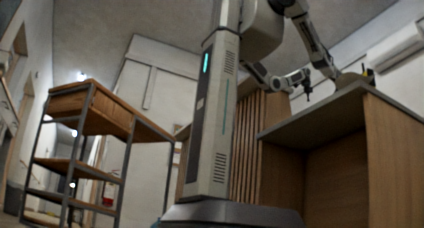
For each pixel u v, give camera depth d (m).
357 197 1.310
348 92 1.107
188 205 0.912
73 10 4.280
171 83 4.771
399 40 3.050
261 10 1.224
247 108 1.935
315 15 3.980
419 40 2.819
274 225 0.825
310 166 1.706
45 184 9.484
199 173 0.944
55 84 6.704
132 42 4.707
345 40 4.290
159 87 4.654
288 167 1.692
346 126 1.396
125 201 3.833
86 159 11.805
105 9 4.261
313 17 4.025
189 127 2.590
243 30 1.249
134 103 4.382
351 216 1.303
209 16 4.288
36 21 3.515
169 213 0.980
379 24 3.657
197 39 4.812
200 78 1.166
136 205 3.881
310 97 4.790
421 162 1.150
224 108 1.041
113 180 1.849
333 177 1.508
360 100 1.151
